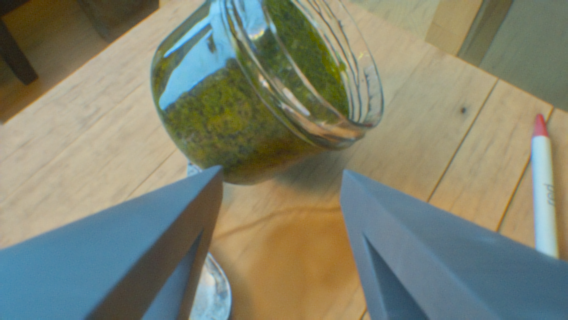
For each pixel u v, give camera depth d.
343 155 0.220
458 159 0.223
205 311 0.174
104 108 0.225
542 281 0.052
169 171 0.208
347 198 0.102
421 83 0.249
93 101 0.227
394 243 0.073
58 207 0.195
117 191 0.201
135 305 0.055
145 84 0.235
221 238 0.193
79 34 1.235
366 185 0.092
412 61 0.257
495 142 0.230
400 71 0.252
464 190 0.214
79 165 0.207
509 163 0.224
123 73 0.238
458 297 0.052
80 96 0.228
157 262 0.062
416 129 0.231
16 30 1.227
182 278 0.082
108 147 0.213
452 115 0.238
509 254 0.060
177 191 0.083
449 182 0.216
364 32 0.267
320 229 0.198
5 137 0.212
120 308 0.051
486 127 0.235
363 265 0.091
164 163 0.211
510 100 0.246
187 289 0.082
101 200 0.198
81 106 0.225
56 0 1.299
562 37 1.363
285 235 0.195
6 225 0.190
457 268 0.055
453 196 0.212
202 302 0.177
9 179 0.201
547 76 1.272
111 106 0.226
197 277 0.089
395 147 0.224
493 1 0.682
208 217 0.094
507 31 1.362
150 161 0.211
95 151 0.211
